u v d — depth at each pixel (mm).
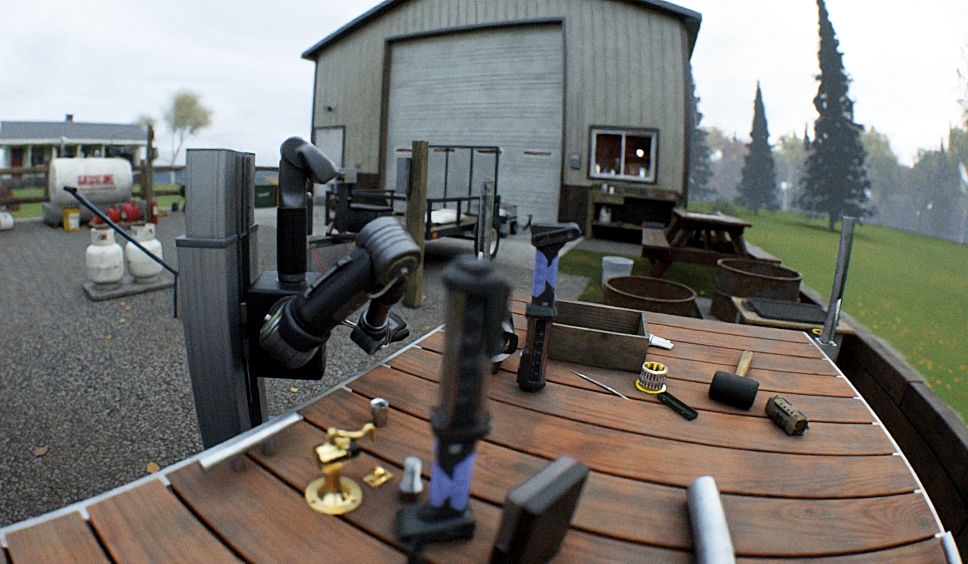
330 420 649
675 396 691
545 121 7722
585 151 7167
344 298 659
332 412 675
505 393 764
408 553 328
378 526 413
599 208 7111
